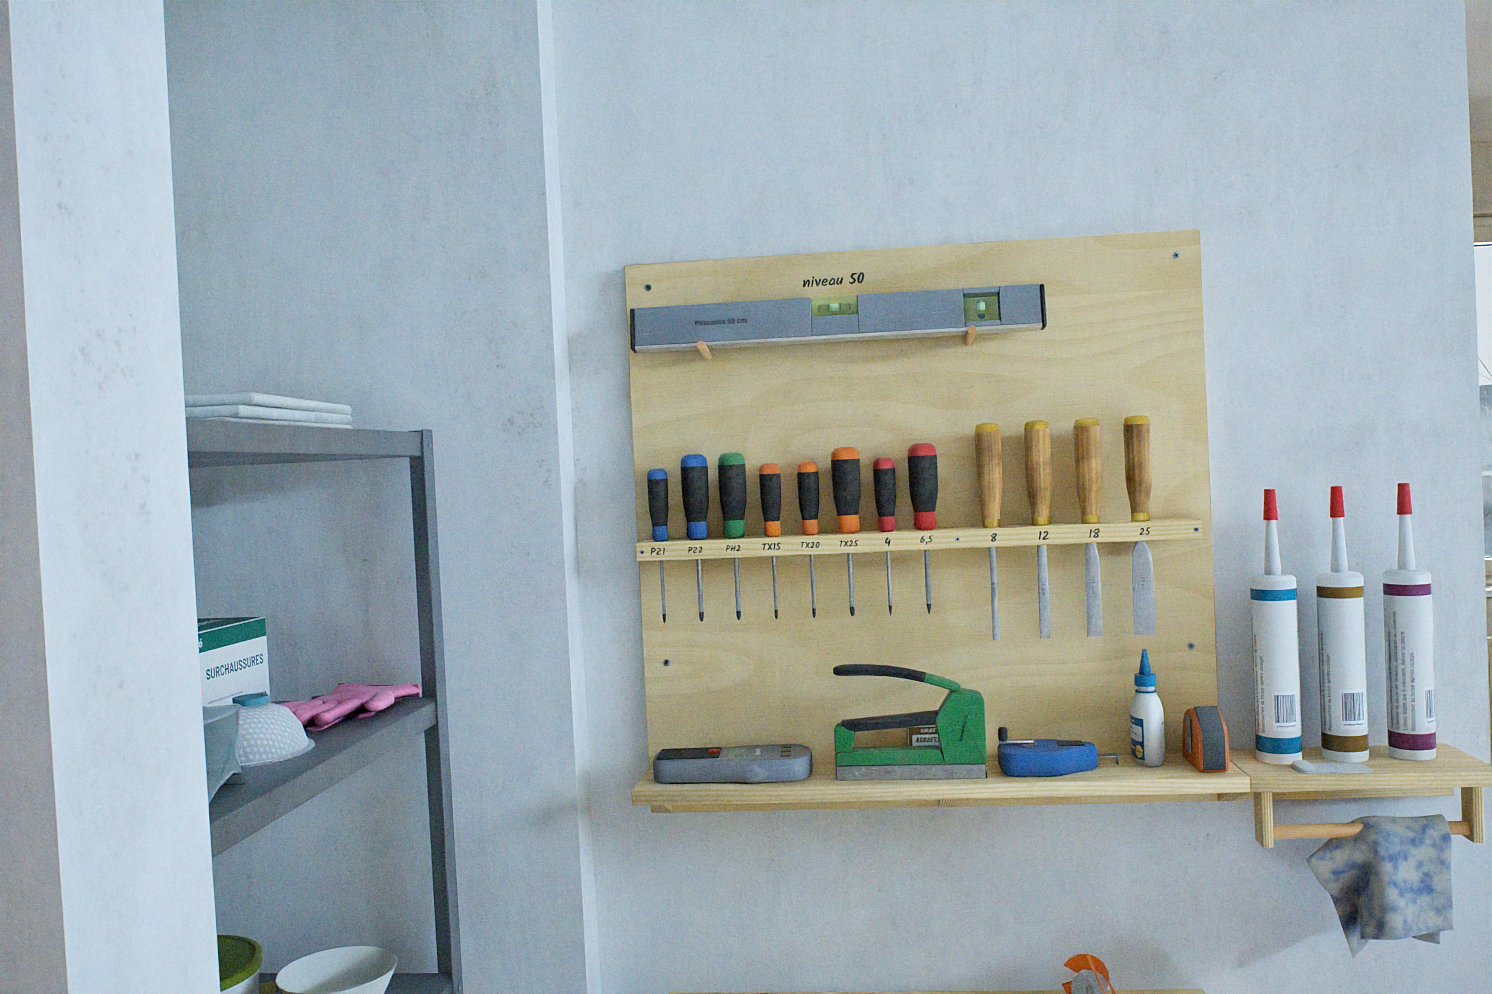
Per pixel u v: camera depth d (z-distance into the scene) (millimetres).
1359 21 1432
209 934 663
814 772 1455
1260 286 1451
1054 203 1472
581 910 1482
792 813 1524
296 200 1492
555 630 1476
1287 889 1468
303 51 1486
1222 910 1476
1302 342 1448
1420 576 1365
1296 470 1453
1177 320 1447
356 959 1421
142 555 618
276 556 1508
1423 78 1426
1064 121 1468
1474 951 1449
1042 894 1497
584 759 1525
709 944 1539
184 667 651
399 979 1462
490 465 1478
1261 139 1446
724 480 1457
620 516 1535
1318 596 1398
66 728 553
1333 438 1448
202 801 662
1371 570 1448
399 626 1495
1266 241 1449
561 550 1472
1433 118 1427
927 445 1437
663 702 1521
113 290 603
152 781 618
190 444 942
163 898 622
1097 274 1455
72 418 568
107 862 578
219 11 1495
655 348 1473
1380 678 1451
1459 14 1420
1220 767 1360
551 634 1476
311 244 1492
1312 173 1442
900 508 1485
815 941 1526
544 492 1472
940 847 1507
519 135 1463
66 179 571
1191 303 1445
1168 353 1449
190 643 658
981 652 1481
